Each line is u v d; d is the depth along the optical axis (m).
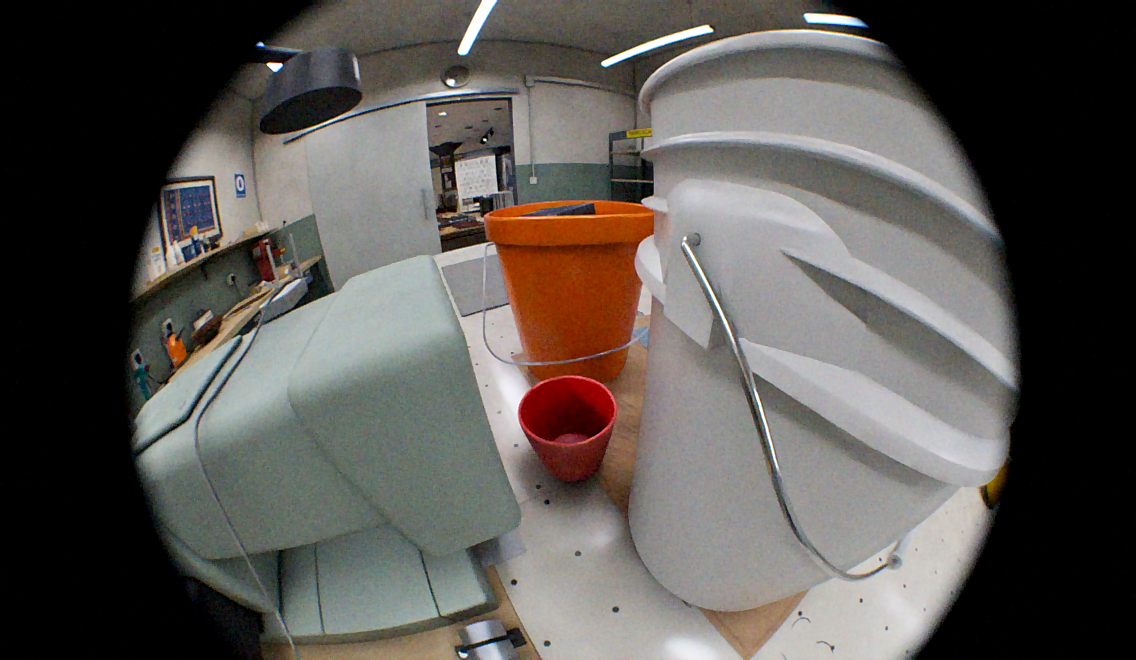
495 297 0.814
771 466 0.062
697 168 0.079
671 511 0.168
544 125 2.520
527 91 2.188
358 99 0.088
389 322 0.104
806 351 0.063
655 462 0.180
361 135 1.651
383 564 0.199
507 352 0.586
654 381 0.168
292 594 0.135
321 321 0.116
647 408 0.192
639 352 0.570
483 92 1.979
